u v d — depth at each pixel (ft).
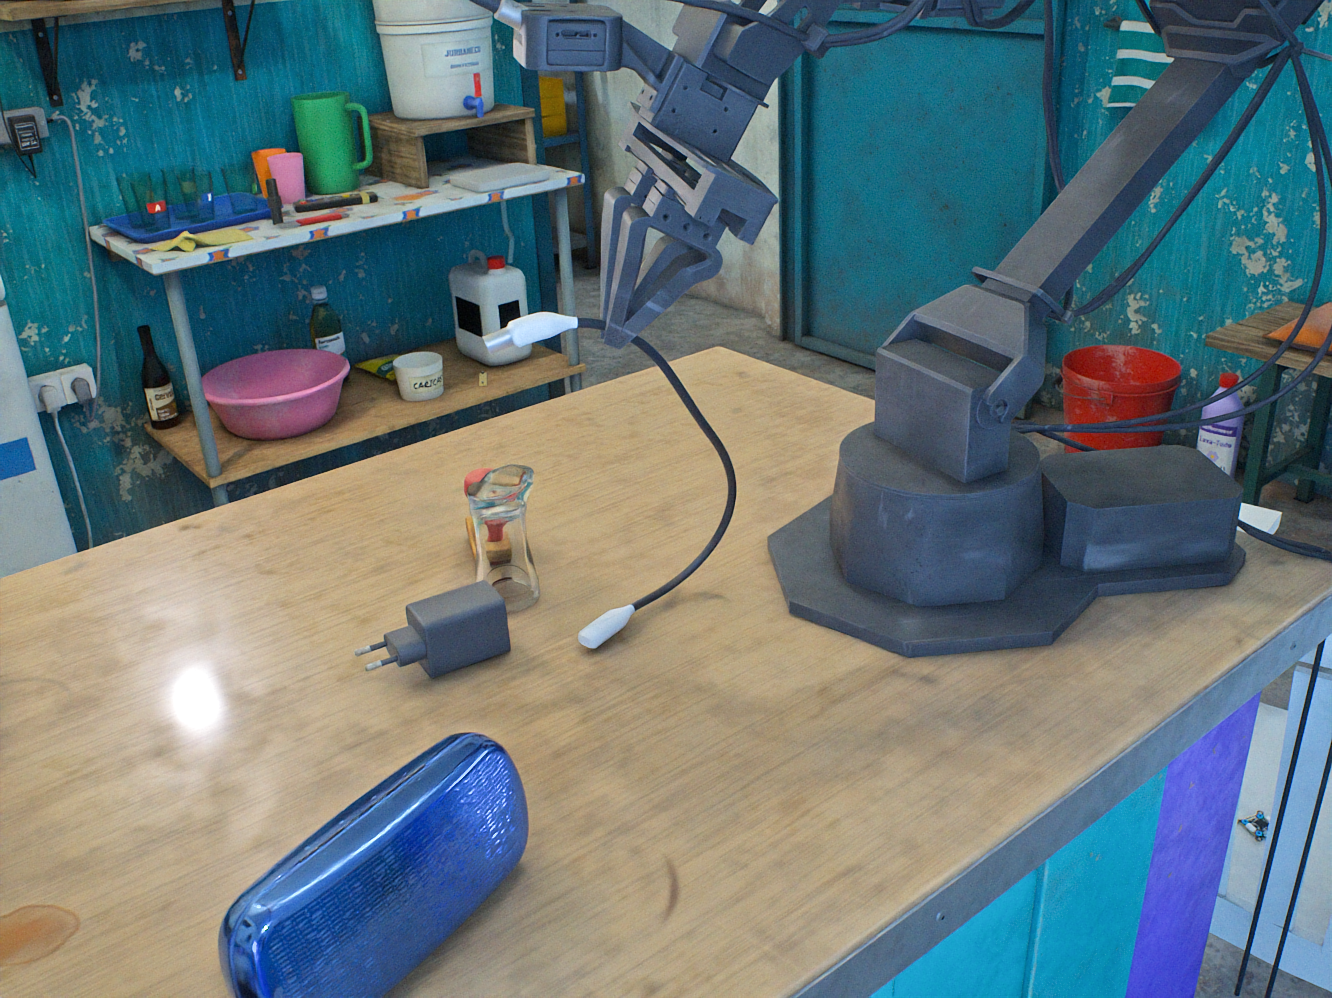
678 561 2.705
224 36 8.304
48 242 8.023
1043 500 2.621
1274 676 2.404
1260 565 2.569
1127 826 2.404
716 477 3.081
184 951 1.739
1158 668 2.255
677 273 2.070
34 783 2.097
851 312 12.049
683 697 2.247
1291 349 7.979
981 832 1.889
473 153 9.689
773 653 2.363
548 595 2.599
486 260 9.428
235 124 8.547
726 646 2.392
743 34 1.876
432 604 2.342
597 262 15.868
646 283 2.173
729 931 1.733
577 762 2.092
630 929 1.745
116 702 2.310
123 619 2.586
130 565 2.804
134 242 7.659
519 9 1.856
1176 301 9.681
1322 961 3.376
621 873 1.848
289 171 8.296
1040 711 2.157
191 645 2.482
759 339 12.994
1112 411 9.277
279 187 8.355
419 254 9.787
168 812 2.016
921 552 2.384
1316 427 8.875
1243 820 4.069
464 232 9.979
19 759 2.160
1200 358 9.671
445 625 2.298
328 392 8.415
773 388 3.609
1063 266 2.397
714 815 1.955
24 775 2.118
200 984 1.682
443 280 10.000
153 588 2.702
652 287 2.120
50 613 2.622
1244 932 3.528
